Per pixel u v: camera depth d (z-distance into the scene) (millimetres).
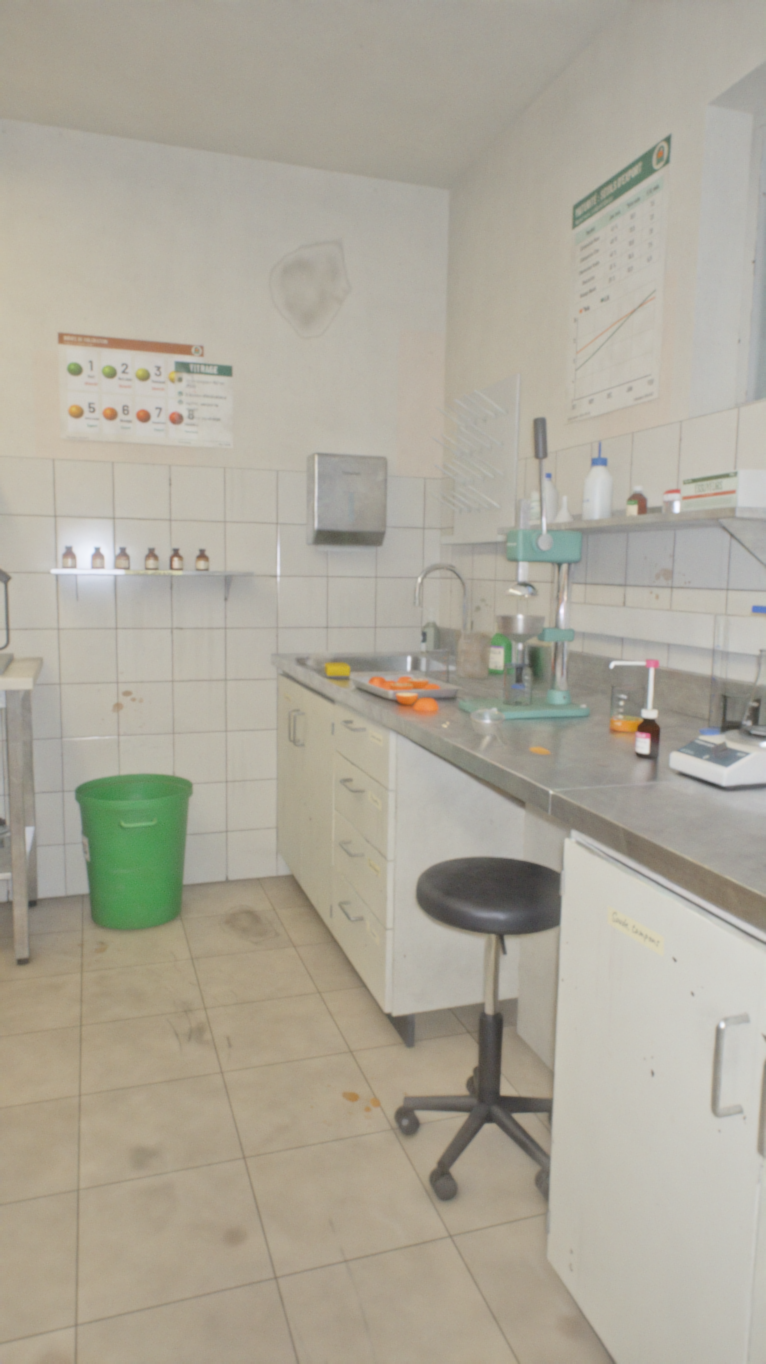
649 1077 1174
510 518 2965
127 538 3211
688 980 1092
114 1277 1535
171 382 3189
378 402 3441
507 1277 1549
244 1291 1510
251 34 2445
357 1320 1455
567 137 2590
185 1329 1433
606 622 2382
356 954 2489
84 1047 2264
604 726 1924
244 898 3298
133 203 3083
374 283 3380
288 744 3288
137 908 2987
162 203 3112
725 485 1740
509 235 2954
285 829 3375
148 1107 2018
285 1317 1459
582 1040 1335
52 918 3083
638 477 2293
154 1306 1476
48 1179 1777
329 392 3377
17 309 3010
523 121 2843
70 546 3065
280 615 3421
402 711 2083
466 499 3304
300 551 3415
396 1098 2067
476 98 2758
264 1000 2524
